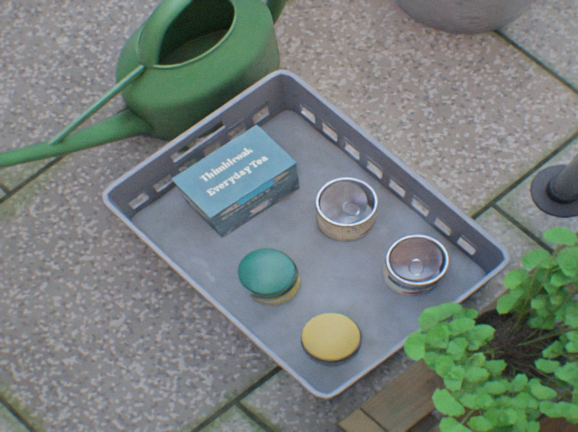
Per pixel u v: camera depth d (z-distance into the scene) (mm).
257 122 1404
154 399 1307
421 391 1092
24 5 1510
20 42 1488
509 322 1039
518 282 927
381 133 1427
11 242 1384
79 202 1402
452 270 1354
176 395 1309
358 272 1356
